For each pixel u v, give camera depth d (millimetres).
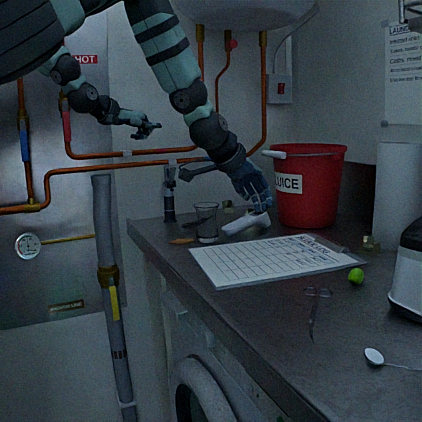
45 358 1080
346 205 1089
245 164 707
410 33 809
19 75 314
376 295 581
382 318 509
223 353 679
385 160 757
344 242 850
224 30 1017
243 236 920
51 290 1048
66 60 738
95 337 1141
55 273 1044
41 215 996
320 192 933
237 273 683
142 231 958
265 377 426
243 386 616
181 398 919
